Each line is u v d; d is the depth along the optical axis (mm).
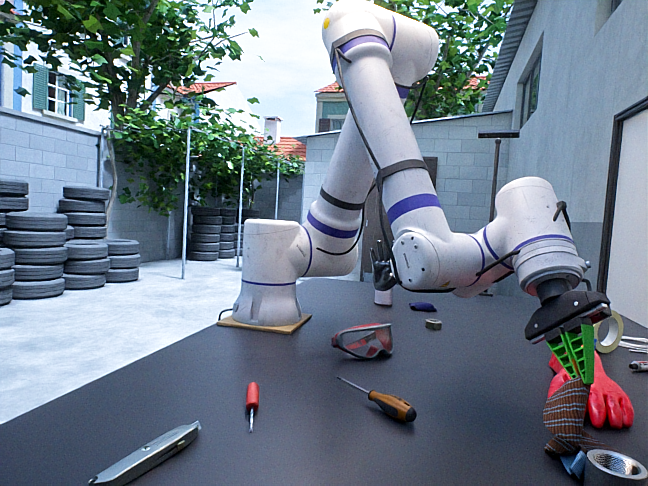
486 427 692
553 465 594
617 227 1788
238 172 10977
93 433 603
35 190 6130
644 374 998
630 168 1709
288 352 999
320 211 1238
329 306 1519
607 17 2687
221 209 9723
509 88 6998
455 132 6614
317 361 951
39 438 583
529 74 5662
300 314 1259
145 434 609
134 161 7991
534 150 4406
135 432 613
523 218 726
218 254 9736
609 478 513
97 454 554
